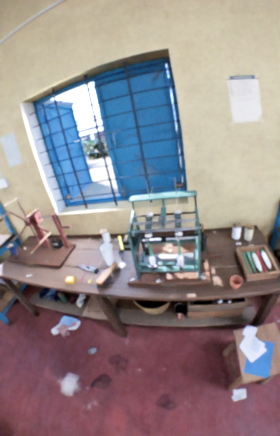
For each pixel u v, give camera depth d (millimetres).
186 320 1195
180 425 636
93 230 1553
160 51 807
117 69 1002
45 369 1059
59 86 1049
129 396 867
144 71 1017
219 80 812
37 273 1177
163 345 1208
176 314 1178
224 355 997
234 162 1045
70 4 637
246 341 746
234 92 826
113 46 798
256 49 651
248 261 919
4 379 909
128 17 682
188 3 582
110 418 722
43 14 672
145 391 891
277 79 710
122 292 936
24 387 881
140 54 821
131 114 1214
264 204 1140
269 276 772
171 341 1227
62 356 1183
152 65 985
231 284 787
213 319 1146
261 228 1241
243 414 592
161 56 891
